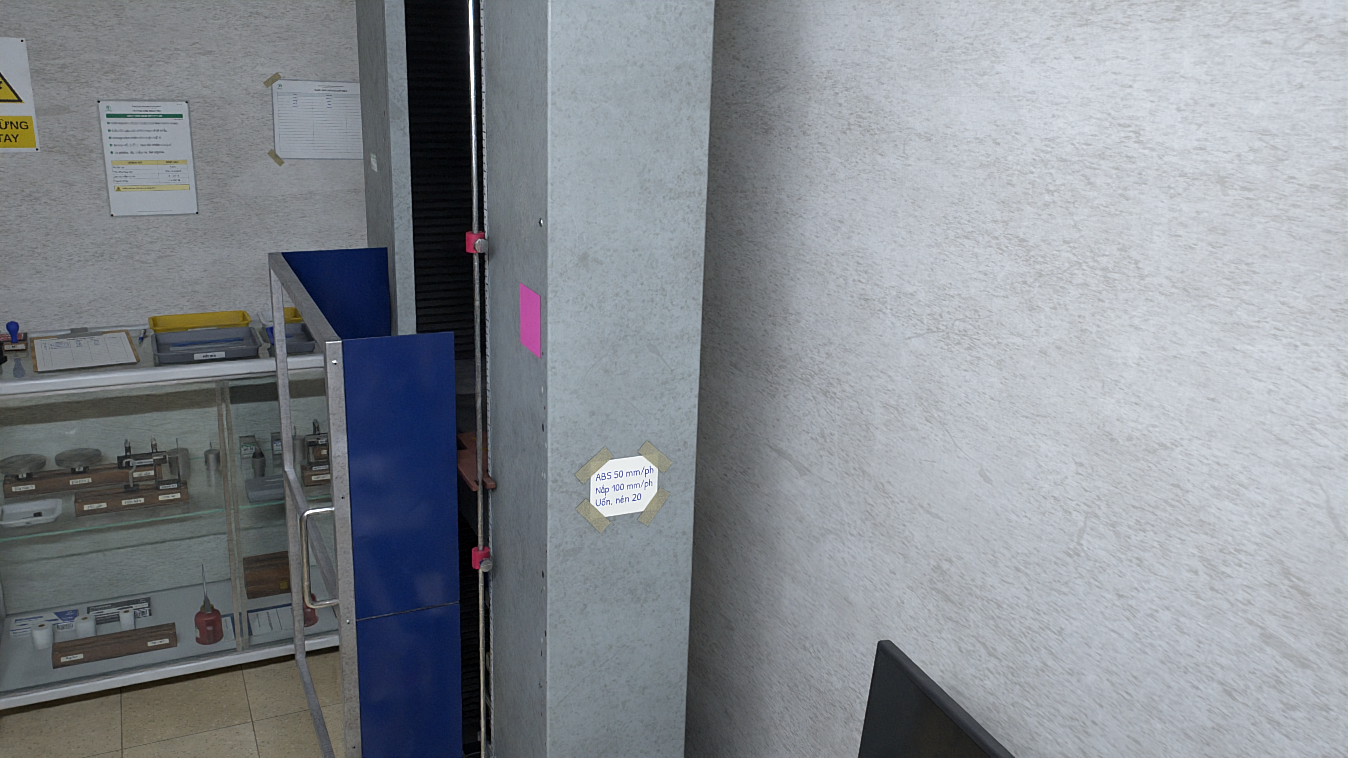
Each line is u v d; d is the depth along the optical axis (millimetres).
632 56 1313
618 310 1393
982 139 1367
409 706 1738
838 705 1786
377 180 2188
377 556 1650
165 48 3115
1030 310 1321
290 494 2180
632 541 1492
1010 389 1364
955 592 1495
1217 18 1068
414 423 1618
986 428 1409
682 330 1437
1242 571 1099
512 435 1537
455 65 2071
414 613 1699
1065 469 1295
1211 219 1093
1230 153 1068
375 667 1697
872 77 1553
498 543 1652
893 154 1526
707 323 2071
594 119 1315
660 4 1309
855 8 1574
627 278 1386
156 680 3229
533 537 1494
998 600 1420
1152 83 1140
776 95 1782
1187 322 1128
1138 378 1189
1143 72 1148
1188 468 1143
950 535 1493
